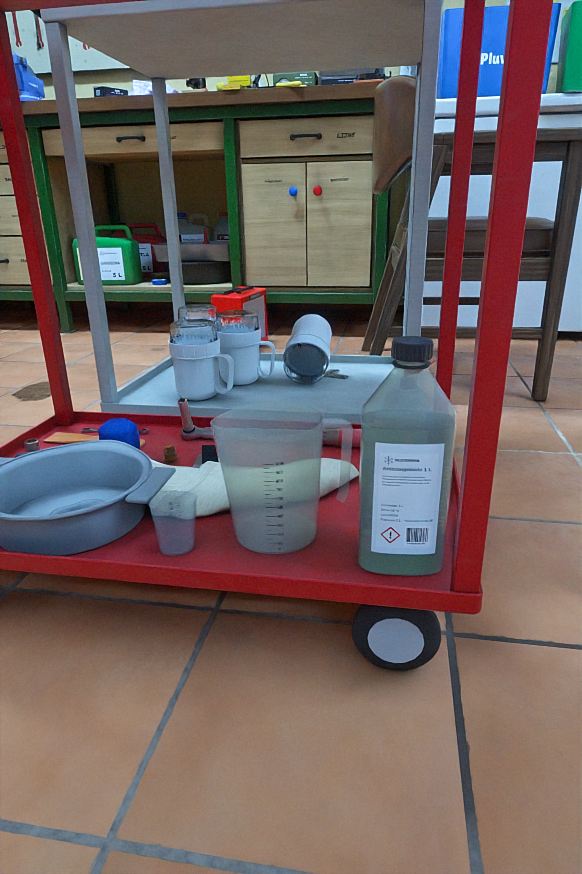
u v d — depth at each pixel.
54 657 0.681
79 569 0.620
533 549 0.879
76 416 1.079
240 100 2.048
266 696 0.621
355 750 0.557
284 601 0.771
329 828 0.488
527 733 0.572
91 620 0.741
